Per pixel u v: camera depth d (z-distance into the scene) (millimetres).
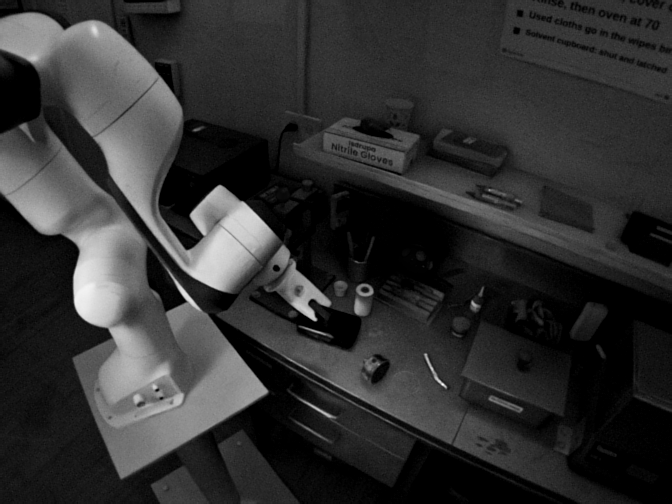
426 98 1057
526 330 957
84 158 2427
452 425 791
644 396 552
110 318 522
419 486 1443
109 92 384
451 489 1107
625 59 729
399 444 877
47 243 2541
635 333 659
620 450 622
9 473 1330
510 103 938
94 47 365
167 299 1547
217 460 1063
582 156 899
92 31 364
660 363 595
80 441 1492
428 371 901
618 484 638
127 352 681
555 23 777
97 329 1992
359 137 950
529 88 892
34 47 355
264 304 1036
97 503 1297
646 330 657
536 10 785
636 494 624
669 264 704
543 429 772
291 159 1443
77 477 1366
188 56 1450
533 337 943
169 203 1266
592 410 710
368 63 1093
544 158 959
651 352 615
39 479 1332
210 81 1457
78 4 1661
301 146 1026
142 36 1530
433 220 1208
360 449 997
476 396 812
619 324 1010
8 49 327
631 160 830
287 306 1032
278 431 1626
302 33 1132
